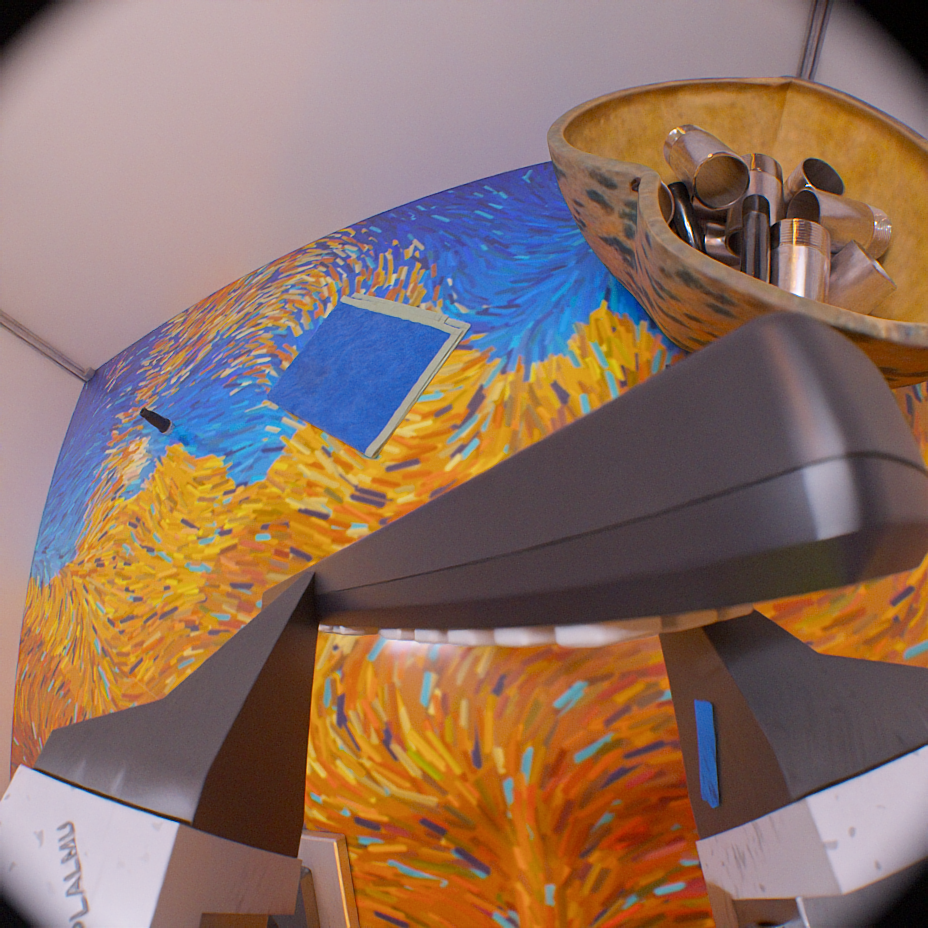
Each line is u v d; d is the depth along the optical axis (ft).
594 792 0.710
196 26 0.875
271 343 1.605
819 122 0.759
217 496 1.352
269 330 1.651
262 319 1.708
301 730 0.240
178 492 1.433
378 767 0.855
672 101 0.882
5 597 1.470
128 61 0.896
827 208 0.674
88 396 2.137
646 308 0.959
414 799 0.802
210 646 1.121
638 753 0.719
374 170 1.587
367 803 0.822
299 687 0.251
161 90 1.034
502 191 1.601
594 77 1.252
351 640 1.008
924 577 0.626
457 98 1.329
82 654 1.287
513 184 1.606
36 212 1.250
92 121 1.031
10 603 1.489
